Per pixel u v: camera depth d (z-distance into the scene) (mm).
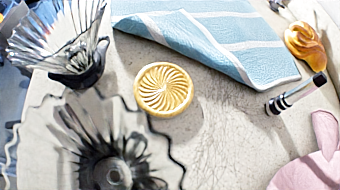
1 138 854
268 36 256
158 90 183
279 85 210
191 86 187
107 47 197
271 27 271
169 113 171
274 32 264
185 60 215
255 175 149
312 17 264
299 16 313
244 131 175
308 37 220
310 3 255
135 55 214
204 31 228
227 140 169
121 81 195
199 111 184
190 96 181
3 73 1154
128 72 201
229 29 248
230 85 202
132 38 228
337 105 203
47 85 185
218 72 210
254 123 180
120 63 207
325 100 205
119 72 201
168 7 265
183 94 182
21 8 330
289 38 242
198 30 229
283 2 364
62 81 169
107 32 233
